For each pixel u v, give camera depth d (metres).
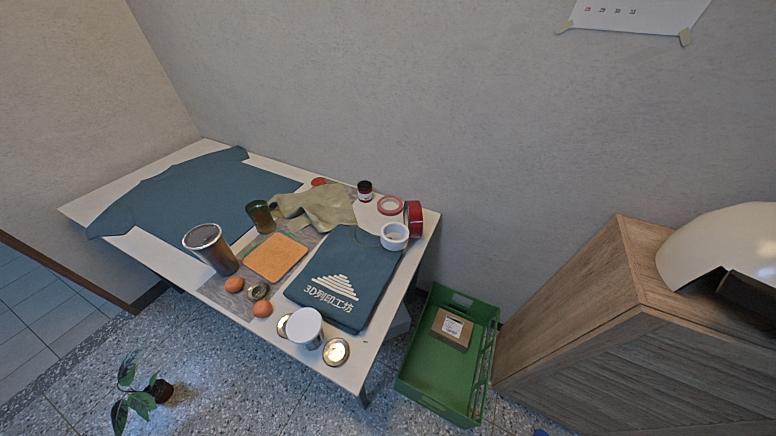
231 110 1.203
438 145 0.839
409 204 0.849
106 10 0.999
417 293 1.589
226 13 0.864
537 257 0.967
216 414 1.165
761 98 0.471
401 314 1.333
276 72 0.936
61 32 0.919
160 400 1.157
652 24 0.471
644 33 0.483
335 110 0.932
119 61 1.080
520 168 0.767
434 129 0.808
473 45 0.617
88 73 1.012
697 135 0.544
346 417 1.163
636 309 0.526
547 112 0.640
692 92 0.506
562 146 0.676
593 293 0.686
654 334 0.541
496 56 0.611
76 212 1.006
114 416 0.979
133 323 1.458
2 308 1.511
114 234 0.918
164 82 1.246
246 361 1.325
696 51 0.469
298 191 1.118
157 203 1.044
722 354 0.493
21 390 1.218
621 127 0.594
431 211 1.035
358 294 0.726
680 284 0.522
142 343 1.381
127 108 1.154
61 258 1.118
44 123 0.953
